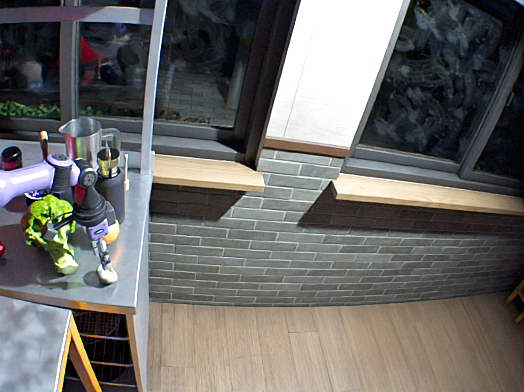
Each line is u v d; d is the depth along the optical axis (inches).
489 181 62.36
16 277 26.73
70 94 41.97
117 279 29.97
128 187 39.08
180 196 51.58
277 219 56.84
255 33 42.58
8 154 32.58
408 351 68.58
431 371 65.11
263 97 45.79
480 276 79.53
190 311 66.74
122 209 33.86
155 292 64.56
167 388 53.45
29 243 27.60
